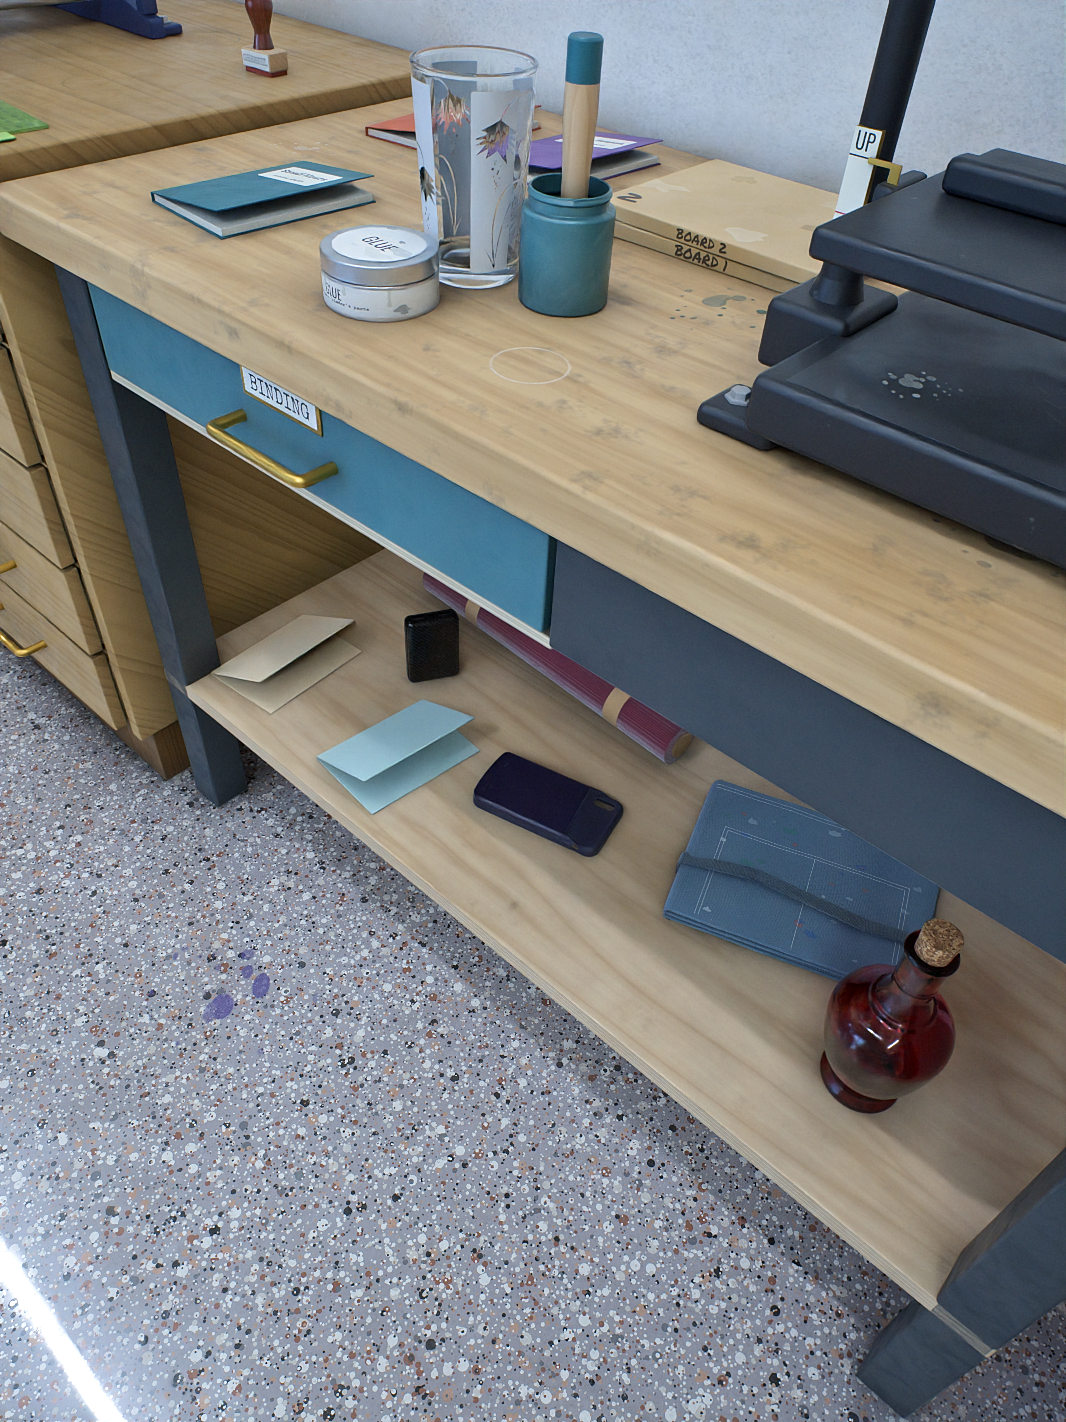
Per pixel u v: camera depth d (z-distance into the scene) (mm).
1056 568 508
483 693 1211
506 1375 900
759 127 941
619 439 581
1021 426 519
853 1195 810
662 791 1112
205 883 1263
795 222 791
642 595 591
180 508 1060
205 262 738
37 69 1025
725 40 922
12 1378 881
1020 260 471
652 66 981
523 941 965
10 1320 912
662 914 995
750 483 553
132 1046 1104
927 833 535
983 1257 690
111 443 993
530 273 687
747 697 575
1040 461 493
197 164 897
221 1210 988
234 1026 1127
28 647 1292
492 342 665
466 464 593
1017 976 964
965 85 812
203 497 1174
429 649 1185
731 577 498
